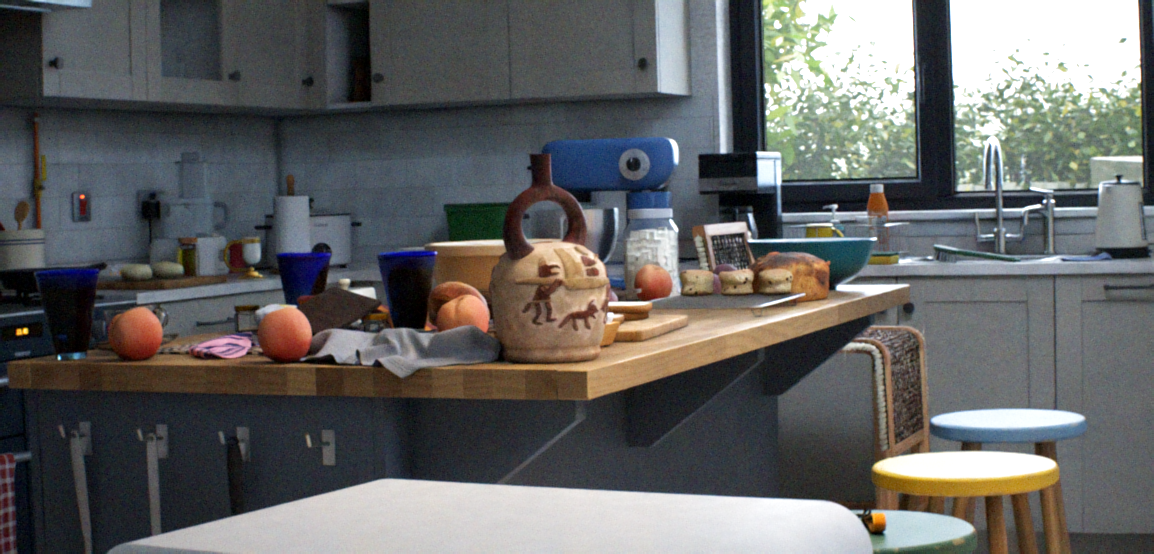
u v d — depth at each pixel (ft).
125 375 9.226
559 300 8.608
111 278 18.108
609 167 14.236
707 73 20.619
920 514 9.352
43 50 16.782
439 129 21.817
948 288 17.776
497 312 8.768
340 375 8.775
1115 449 17.272
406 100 20.774
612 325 9.496
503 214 20.777
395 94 20.821
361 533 5.016
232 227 21.691
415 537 4.939
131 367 9.210
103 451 9.378
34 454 9.549
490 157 21.596
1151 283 17.060
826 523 5.113
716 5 20.557
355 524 5.158
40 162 18.429
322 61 21.156
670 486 12.417
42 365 9.414
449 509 5.373
